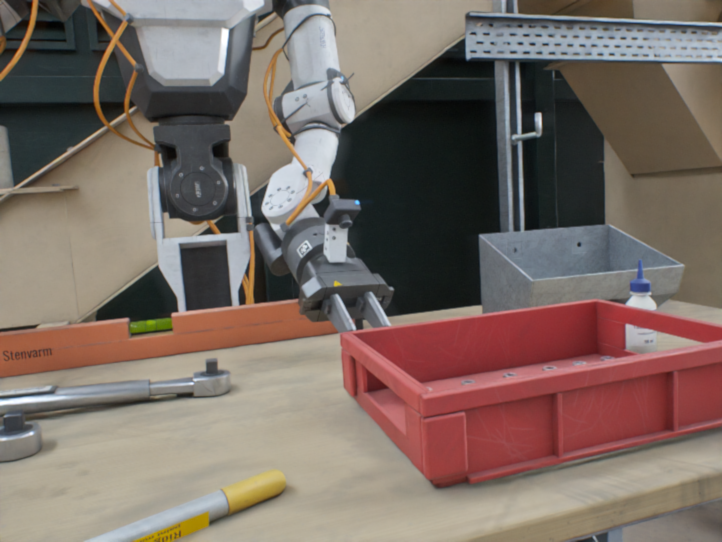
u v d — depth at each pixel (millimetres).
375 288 711
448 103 2434
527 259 920
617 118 1995
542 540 334
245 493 356
